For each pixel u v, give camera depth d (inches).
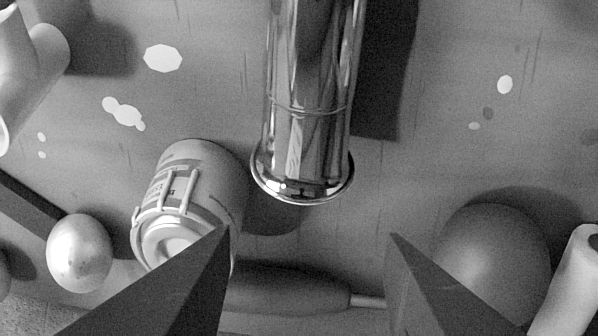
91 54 9.30
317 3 6.55
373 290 12.11
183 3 8.57
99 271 10.94
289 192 8.34
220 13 8.61
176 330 2.83
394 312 3.79
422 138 9.58
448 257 9.34
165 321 2.77
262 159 8.59
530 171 9.70
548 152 9.40
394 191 10.36
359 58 7.48
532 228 9.10
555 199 10.02
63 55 9.04
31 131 10.54
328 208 10.80
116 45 9.15
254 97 9.49
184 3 8.57
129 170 10.83
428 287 3.24
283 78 7.35
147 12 8.72
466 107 9.09
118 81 9.59
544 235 10.62
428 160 9.84
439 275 3.39
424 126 9.43
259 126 9.83
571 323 10.24
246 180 10.44
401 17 8.30
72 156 10.81
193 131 10.07
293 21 6.78
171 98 9.69
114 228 11.93
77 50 9.28
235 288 11.25
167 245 9.40
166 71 9.35
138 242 9.44
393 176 10.15
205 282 3.43
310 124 7.66
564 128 9.05
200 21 8.73
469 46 8.42
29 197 11.45
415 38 8.48
